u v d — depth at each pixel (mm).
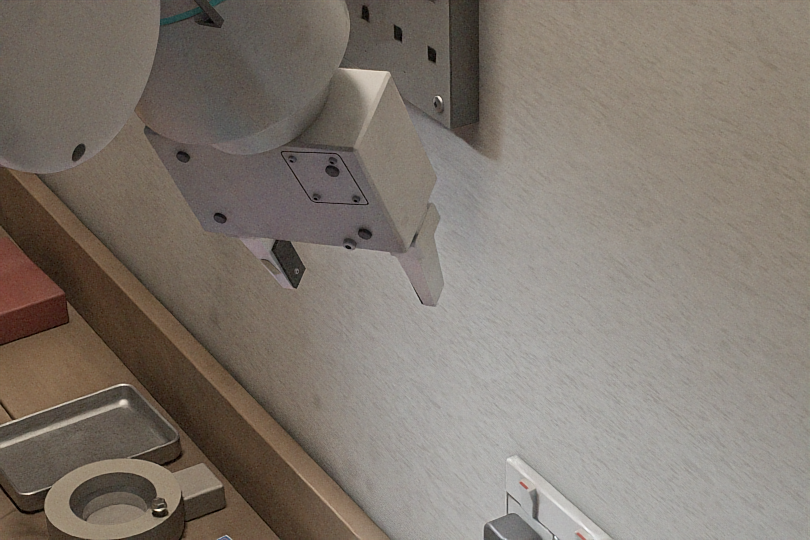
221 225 867
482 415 1219
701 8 905
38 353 1796
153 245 1681
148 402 1679
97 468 1574
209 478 1575
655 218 987
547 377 1132
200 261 1589
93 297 1800
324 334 1405
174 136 764
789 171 881
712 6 897
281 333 1477
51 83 623
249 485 1567
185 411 1658
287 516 1510
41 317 1821
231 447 1580
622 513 1099
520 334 1146
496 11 1068
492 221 1138
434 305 893
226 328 1580
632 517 1091
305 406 1476
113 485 1574
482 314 1181
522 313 1137
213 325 1605
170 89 736
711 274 958
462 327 1210
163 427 1660
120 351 1773
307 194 818
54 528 1509
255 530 1552
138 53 660
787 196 888
